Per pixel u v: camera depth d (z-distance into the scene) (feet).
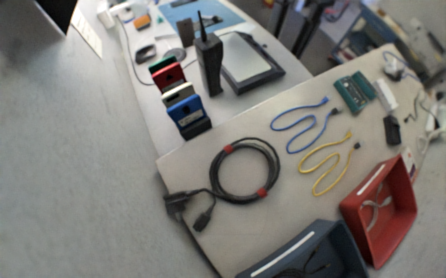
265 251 0.826
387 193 0.896
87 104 0.564
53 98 0.338
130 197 0.600
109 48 1.166
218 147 1.004
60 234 0.197
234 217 0.888
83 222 0.290
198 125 1.181
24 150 0.183
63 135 0.353
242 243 0.842
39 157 0.229
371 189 0.694
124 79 1.330
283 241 0.843
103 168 0.514
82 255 0.221
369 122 1.081
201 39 0.866
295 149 1.006
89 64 0.684
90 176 0.418
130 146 0.868
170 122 1.397
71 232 0.233
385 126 1.055
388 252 0.578
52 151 0.284
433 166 0.790
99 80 0.771
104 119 0.685
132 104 1.276
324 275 0.745
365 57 1.334
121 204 0.511
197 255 0.850
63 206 0.251
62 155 0.322
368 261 0.625
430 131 0.997
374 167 0.948
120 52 1.554
